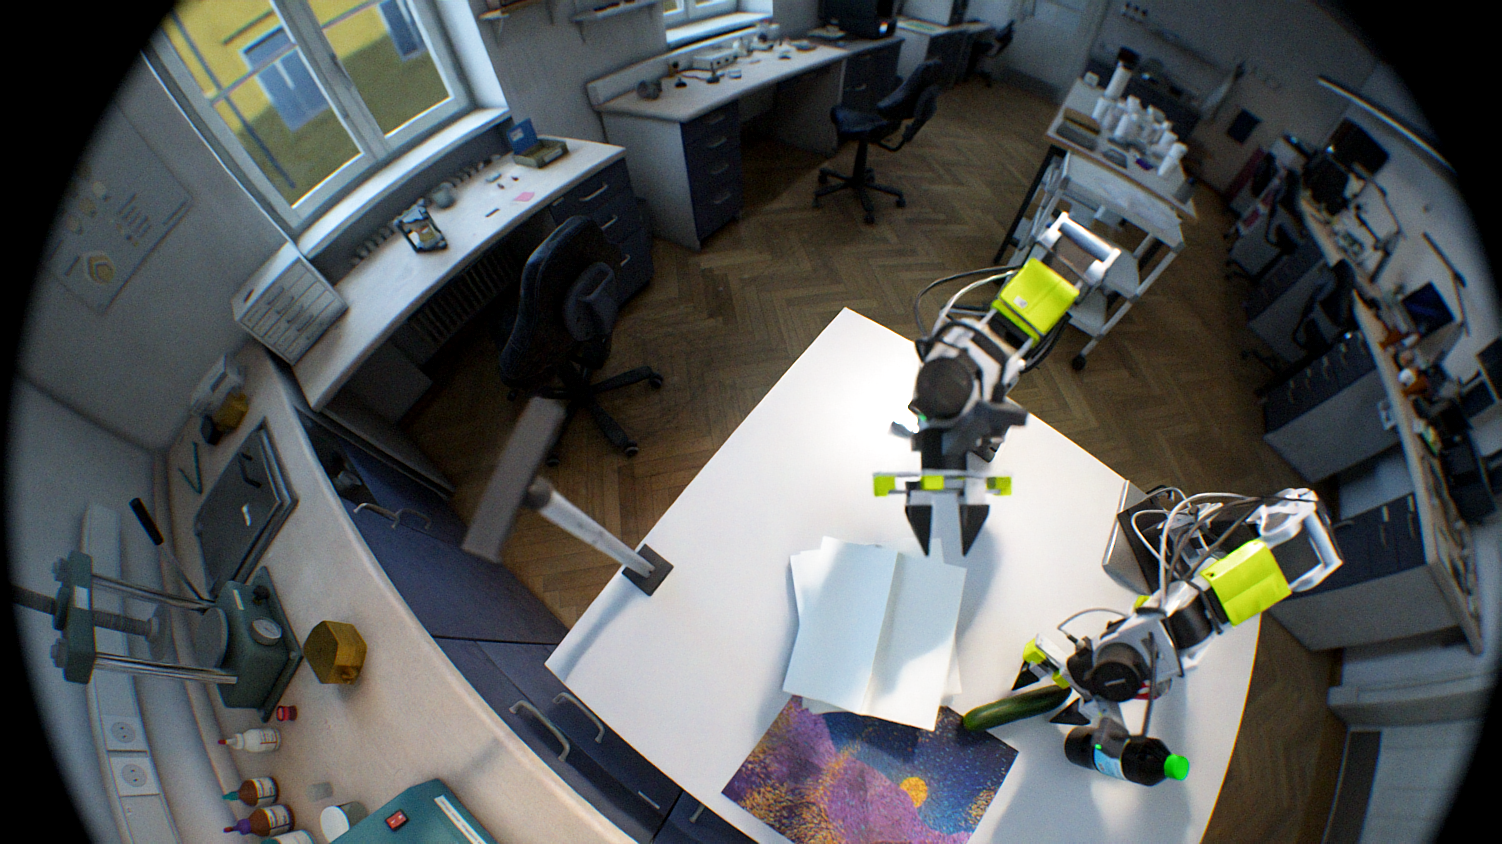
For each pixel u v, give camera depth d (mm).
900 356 758
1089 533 614
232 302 747
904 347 767
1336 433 1274
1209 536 426
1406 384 756
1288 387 1561
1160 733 473
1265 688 1164
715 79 1573
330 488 667
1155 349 1955
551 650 1007
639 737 509
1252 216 2521
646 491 1609
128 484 509
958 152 2830
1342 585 886
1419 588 547
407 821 351
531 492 282
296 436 707
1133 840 408
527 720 611
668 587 593
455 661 600
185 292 609
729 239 2233
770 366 1842
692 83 1605
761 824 463
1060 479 655
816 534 623
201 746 369
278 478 652
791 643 561
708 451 1675
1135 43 2578
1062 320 459
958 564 601
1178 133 2830
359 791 432
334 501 645
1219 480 1603
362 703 492
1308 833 796
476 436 1727
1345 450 1266
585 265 931
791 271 2107
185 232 523
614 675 543
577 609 1427
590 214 1424
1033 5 2947
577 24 1212
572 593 1450
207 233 594
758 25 1869
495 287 1861
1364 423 1090
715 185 1908
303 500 639
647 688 536
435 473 1540
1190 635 316
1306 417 1397
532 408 268
